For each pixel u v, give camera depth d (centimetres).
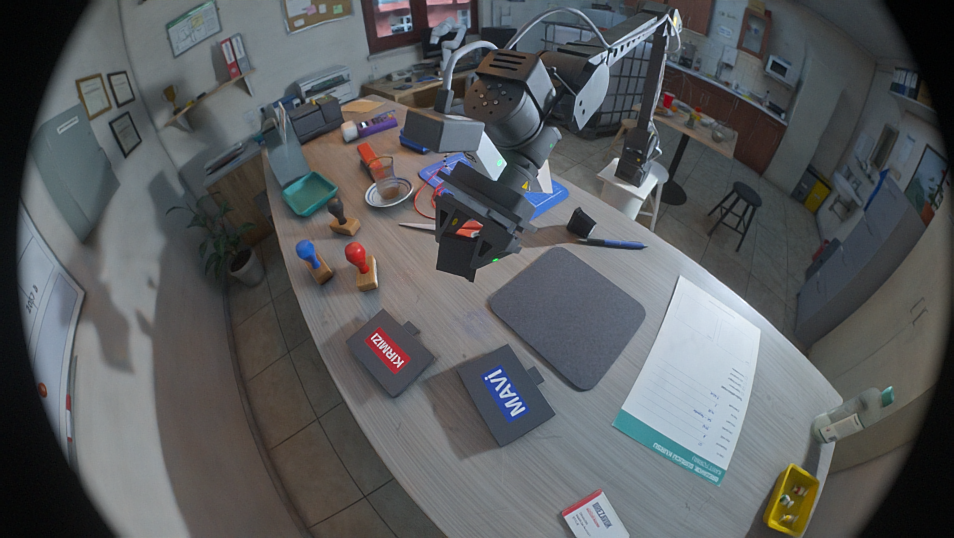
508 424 27.9
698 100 270.1
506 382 31.3
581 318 37.9
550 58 24.3
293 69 158.2
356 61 192.3
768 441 20.3
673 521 17.5
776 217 195.3
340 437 98.4
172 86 82.0
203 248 110.1
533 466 25.4
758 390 26.3
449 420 29.4
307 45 153.2
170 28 55.9
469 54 264.1
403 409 30.2
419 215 53.5
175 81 86.0
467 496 23.2
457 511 21.9
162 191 95.5
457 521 21.0
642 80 239.7
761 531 10.4
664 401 28.8
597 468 24.5
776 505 11.2
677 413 27.4
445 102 17.4
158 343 55.5
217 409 72.9
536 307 39.4
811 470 12.5
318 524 66.9
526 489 23.6
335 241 49.5
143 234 67.3
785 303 129.7
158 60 63.3
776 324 120.6
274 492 67.4
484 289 42.0
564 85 21.1
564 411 29.7
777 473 16.0
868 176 78.8
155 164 89.4
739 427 23.5
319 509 72.4
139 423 24.8
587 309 38.8
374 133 81.2
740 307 36.7
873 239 47.9
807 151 173.3
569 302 39.7
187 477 30.9
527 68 18.2
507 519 21.1
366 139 78.9
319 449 92.9
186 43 75.5
